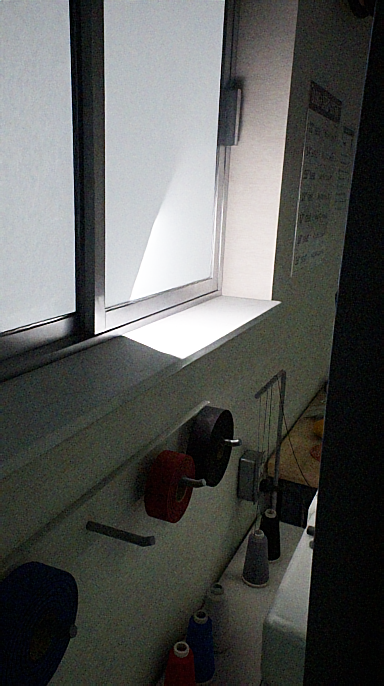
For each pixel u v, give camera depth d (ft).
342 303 0.762
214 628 3.901
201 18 4.178
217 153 4.734
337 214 7.138
